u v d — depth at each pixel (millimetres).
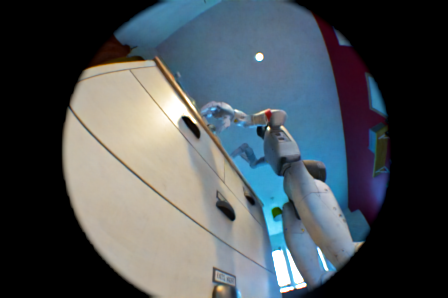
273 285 453
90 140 163
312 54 1698
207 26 1537
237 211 487
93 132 171
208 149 509
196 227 272
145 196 206
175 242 212
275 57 1734
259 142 2428
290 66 1791
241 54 1718
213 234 312
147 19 925
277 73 1843
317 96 2005
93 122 176
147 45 1420
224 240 335
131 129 237
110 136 194
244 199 614
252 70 1824
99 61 645
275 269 550
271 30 1562
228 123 620
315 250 438
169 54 1693
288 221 537
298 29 1540
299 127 2283
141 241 167
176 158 319
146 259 159
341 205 3554
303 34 1569
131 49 1052
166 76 458
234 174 649
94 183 148
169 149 311
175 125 381
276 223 3873
